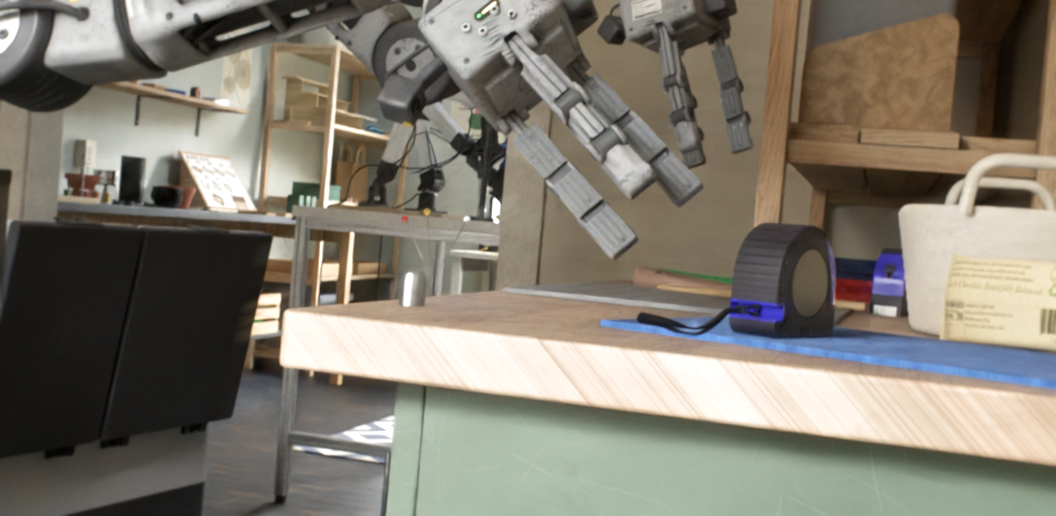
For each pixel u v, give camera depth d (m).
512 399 0.660
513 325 0.667
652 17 1.175
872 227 2.677
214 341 2.565
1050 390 0.560
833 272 0.719
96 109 5.151
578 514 0.649
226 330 2.593
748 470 0.623
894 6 1.565
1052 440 0.536
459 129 4.208
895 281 1.146
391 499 0.681
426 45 0.791
